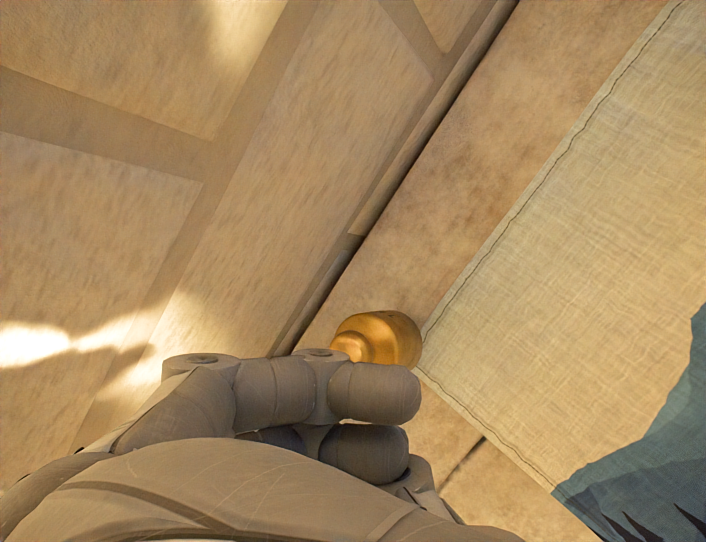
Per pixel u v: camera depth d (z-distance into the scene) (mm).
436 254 314
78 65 128
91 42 127
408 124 310
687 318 243
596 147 265
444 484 314
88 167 150
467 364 301
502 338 290
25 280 158
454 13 260
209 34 153
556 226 276
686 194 244
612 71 263
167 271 216
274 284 298
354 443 105
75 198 153
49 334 181
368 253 338
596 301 265
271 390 93
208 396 74
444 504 105
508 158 292
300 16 181
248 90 184
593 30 268
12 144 128
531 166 285
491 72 297
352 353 261
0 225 139
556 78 278
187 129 172
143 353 242
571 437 270
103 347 210
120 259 186
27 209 143
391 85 257
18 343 172
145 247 192
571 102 274
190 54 153
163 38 142
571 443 270
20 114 127
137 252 190
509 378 288
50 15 116
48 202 147
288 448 104
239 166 207
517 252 287
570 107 274
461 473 304
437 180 315
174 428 58
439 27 257
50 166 140
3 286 152
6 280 152
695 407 241
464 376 302
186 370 85
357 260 342
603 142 264
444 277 311
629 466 255
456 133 309
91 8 122
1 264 147
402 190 327
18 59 117
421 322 319
